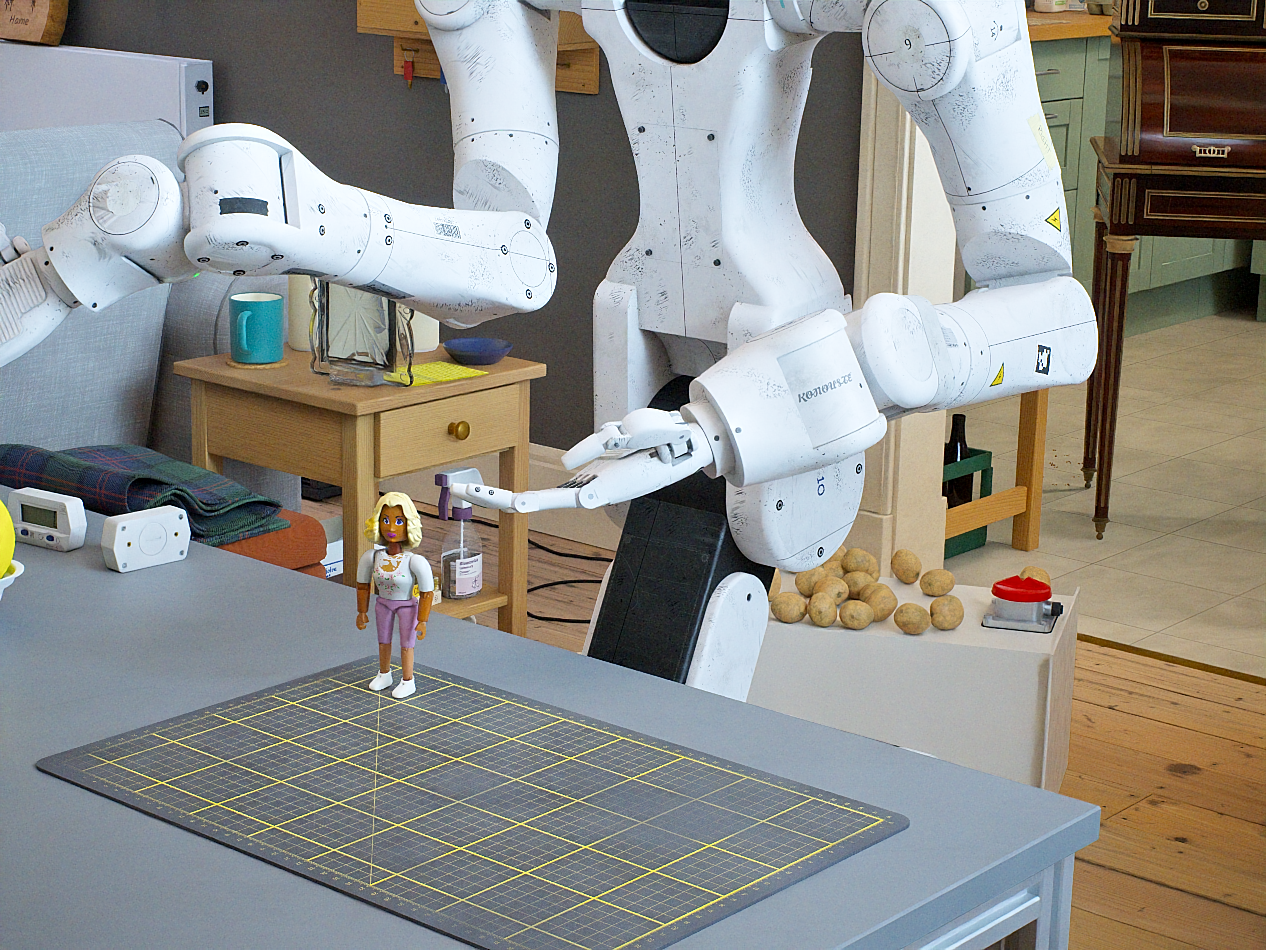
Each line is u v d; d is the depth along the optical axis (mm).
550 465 4848
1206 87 4749
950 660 3390
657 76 2080
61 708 1612
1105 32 6442
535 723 1598
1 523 1737
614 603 2192
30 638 1752
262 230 1869
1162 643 4289
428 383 3613
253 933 1286
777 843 1412
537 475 4872
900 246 4228
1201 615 4454
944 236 4309
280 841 1399
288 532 3415
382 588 1632
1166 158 4742
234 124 1890
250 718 1595
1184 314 7294
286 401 3605
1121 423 5967
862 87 4240
